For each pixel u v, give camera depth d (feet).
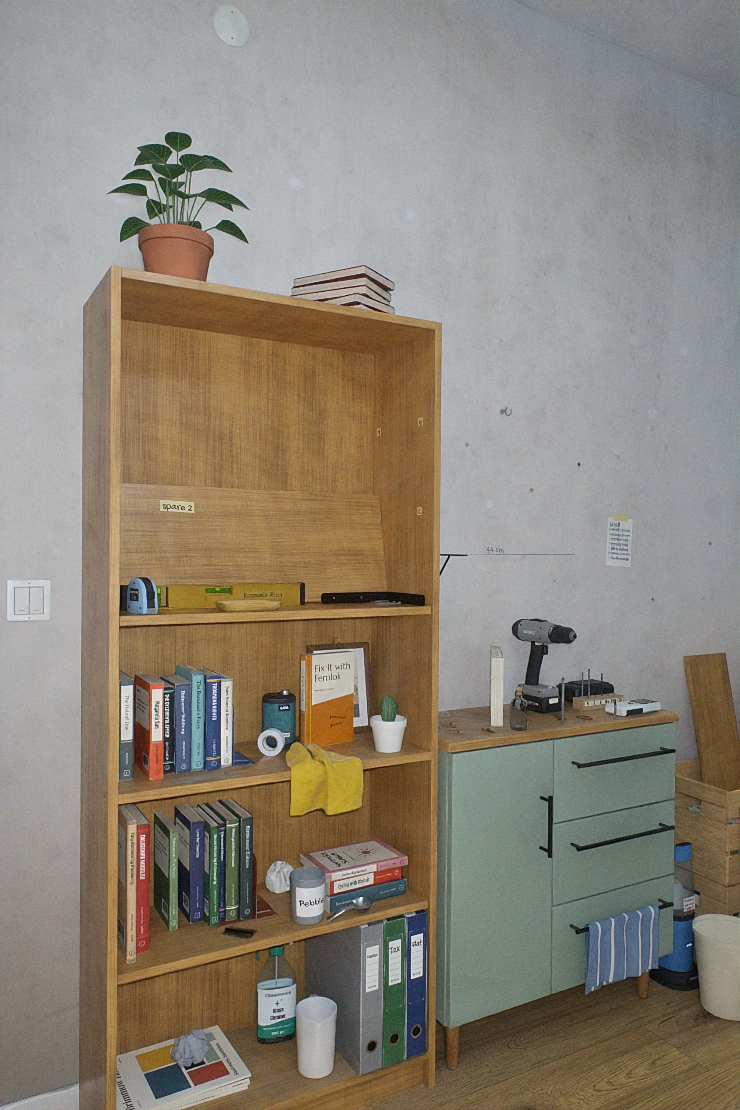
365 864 5.901
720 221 8.888
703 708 8.583
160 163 5.551
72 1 5.590
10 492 5.436
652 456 8.415
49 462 5.553
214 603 5.594
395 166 6.865
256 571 5.980
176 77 5.947
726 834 7.457
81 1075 5.564
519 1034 6.645
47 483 5.549
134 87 5.801
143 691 5.310
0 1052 5.448
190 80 5.998
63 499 5.600
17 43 5.424
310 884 5.523
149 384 5.815
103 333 4.978
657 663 8.489
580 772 6.565
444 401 7.138
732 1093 5.943
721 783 8.498
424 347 6.037
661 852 7.038
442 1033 6.650
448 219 7.135
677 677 8.641
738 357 9.063
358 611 5.646
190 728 5.336
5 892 5.451
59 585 5.594
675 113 8.521
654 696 8.473
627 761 6.823
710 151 8.795
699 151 8.709
